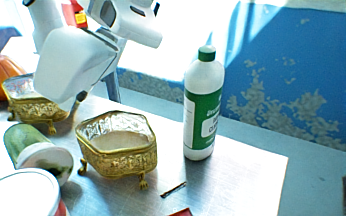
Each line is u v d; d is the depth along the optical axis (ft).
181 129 1.945
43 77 0.926
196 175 1.605
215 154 1.744
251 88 5.728
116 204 1.450
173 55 6.166
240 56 5.421
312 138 5.760
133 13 0.948
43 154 1.385
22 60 3.322
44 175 1.148
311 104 5.327
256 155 1.739
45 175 1.146
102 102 2.223
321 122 5.452
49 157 1.415
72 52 0.908
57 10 3.185
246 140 5.870
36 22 3.150
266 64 5.270
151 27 0.980
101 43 1.061
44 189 1.094
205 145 1.617
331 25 4.392
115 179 1.583
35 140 1.497
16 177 1.143
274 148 5.677
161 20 5.786
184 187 1.536
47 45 0.899
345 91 4.889
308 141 5.850
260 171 1.633
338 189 4.854
